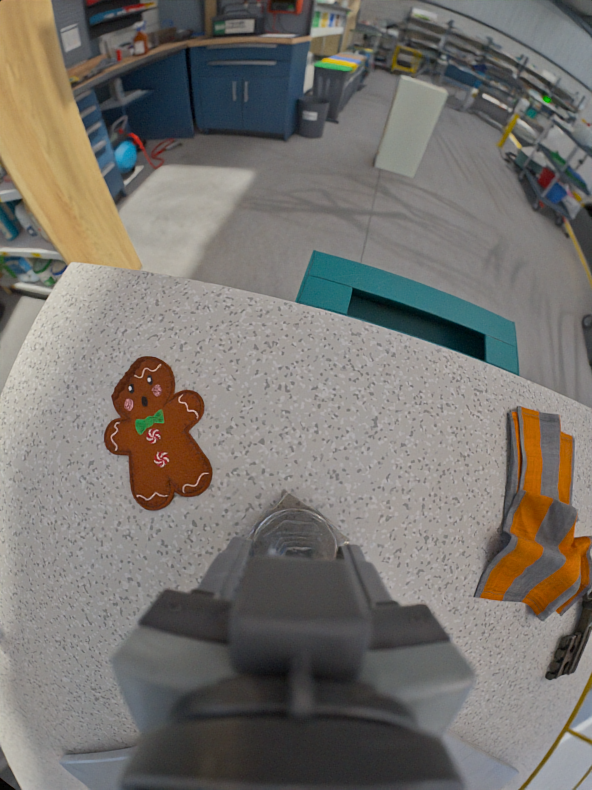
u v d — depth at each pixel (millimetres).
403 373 206
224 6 822
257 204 1502
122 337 191
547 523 159
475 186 1951
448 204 1750
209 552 154
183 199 1477
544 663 133
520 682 128
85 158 626
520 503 174
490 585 160
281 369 197
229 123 1668
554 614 152
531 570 149
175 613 55
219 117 1614
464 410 203
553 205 1852
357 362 205
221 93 1404
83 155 609
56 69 267
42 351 179
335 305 301
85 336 188
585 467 200
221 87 1352
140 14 719
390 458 185
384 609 67
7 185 455
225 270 1317
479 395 208
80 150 583
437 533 172
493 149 2507
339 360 203
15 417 159
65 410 168
